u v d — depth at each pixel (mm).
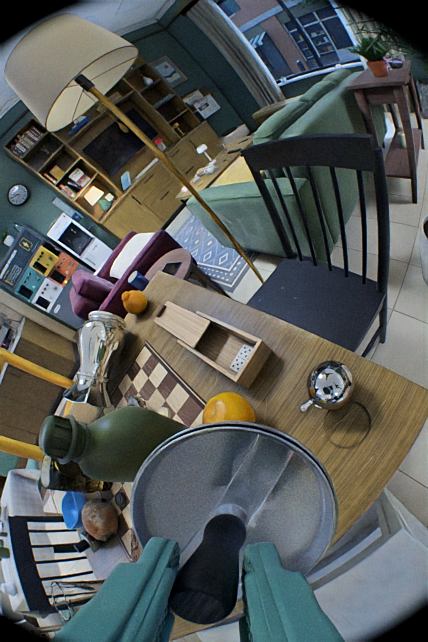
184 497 117
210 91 2529
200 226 2335
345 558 375
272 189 799
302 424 272
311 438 256
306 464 110
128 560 291
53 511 1681
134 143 2327
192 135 2468
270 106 2206
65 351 2551
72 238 2338
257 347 324
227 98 2716
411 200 962
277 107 2043
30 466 1351
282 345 346
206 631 196
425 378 653
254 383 345
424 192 910
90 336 518
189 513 112
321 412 264
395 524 200
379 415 216
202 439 129
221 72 2196
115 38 237
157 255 1365
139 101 2012
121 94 1909
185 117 2522
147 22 1290
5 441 740
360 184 353
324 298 638
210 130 2563
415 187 843
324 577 212
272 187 801
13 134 1438
